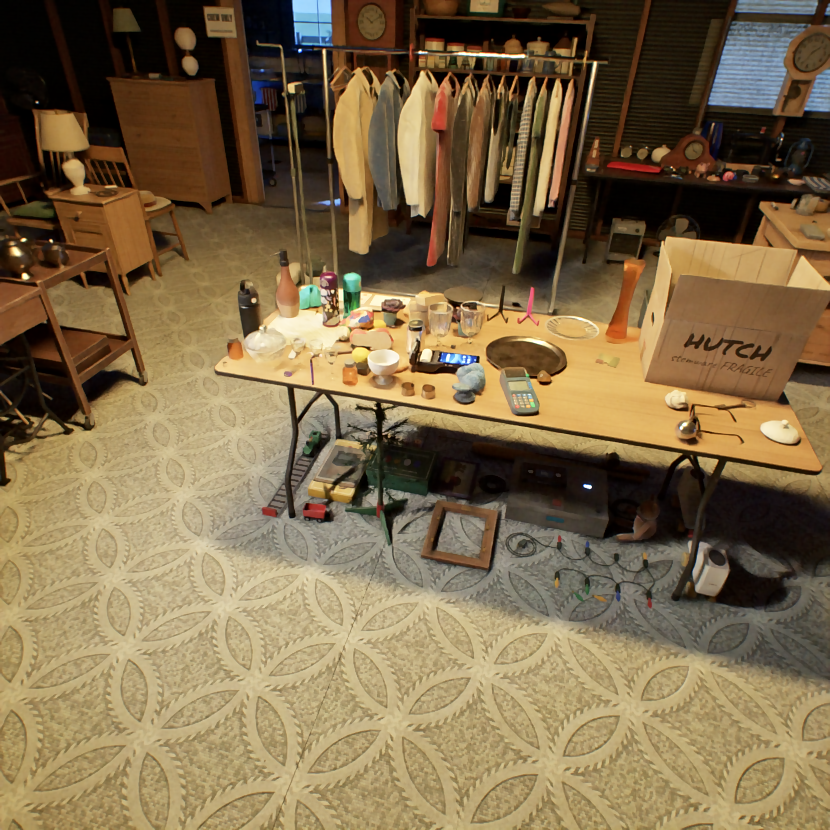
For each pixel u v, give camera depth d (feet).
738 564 7.192
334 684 5.761
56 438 8.874
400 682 5.798
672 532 7.611
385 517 7.687
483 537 7.398
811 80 13.888
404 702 5.631
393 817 4.823
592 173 14.317
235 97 17.879
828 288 5.253
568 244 17.211
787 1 13.666
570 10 13.982
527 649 6.141
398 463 8.165
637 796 5.007
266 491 8.034
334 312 6.835
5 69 18.001
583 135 10.145
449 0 14.244
